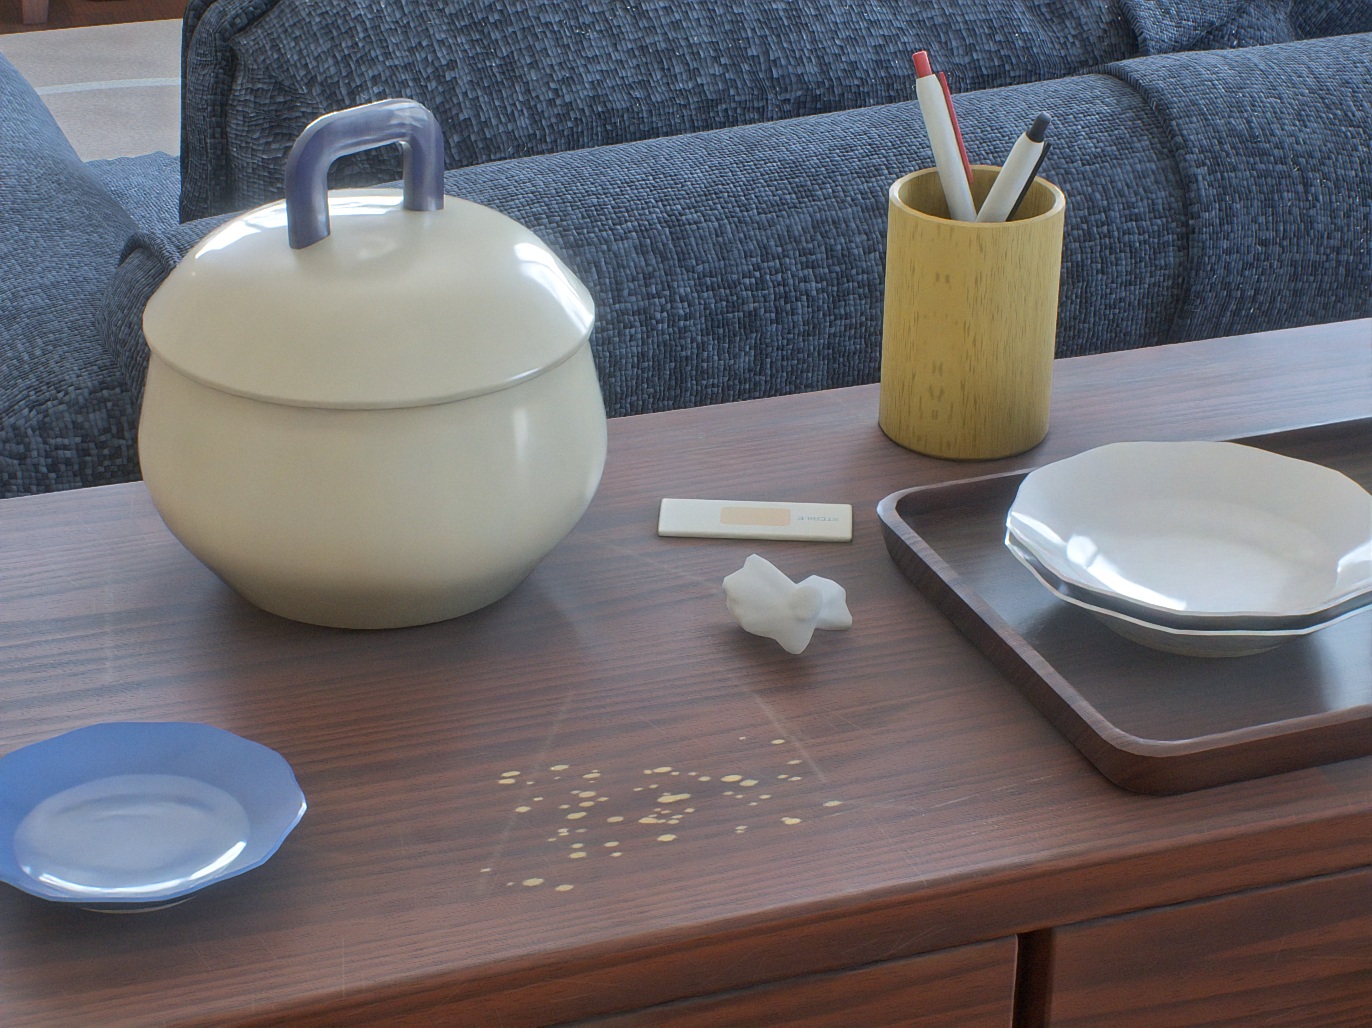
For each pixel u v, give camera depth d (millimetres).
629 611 1001
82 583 1012
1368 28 1631
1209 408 1152
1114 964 901
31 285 1276
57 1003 802
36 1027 793
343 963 820
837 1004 872
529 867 864
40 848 856
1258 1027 932
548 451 961
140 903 817
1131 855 880
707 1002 856
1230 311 1327
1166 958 907
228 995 807
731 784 905
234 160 1421
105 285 1276
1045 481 1016
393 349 929
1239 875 897
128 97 3579
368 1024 814
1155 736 922
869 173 1275
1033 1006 909
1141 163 1311
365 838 876
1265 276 1326
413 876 859
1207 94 1337
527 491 956
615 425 1130
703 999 856
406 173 979
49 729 928
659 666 968
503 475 949
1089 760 921
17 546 1035
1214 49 1514
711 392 1245
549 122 1376
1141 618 955
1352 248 1340
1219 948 913
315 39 1395
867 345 1266
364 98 1375
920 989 880
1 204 1366
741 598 969
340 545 940
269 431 935
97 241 1336
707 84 1403
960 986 885
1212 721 931
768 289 1241
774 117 1415
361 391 925
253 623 989
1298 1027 938
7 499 1068
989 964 885
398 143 1364
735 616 970
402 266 948
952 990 884
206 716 936
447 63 1382
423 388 928
